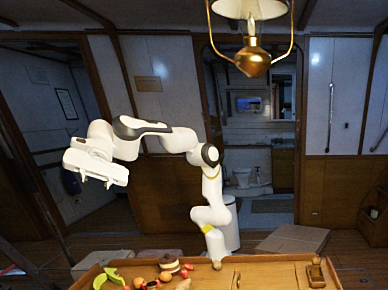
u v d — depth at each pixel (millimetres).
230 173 5303
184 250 3149
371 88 2833
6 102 2787
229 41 2549
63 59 3860
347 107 2914
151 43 2527
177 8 2075
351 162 3232
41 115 3454
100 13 2175
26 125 3232
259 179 5251
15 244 3304
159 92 2737
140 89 2711
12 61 3083
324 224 3656
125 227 3787
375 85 2820
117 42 2479
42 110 3473
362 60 2698
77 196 4045
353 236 3494
